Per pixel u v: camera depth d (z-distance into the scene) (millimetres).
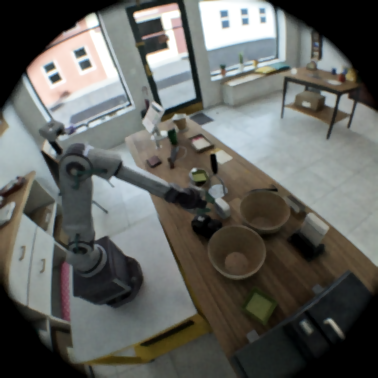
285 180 2103
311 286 554
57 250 1650
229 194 900
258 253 611
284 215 676
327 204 1766
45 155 2271
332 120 2240
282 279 591
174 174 1098
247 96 3743
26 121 2645
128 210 2290
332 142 2402
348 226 1556
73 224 474
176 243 772
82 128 3240
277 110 3328
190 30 2870
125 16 2355
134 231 992
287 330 387
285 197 755
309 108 2647
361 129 2487
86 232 503
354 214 1619
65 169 355
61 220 1927
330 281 548
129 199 2429
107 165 387
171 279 773
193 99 3730
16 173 2014
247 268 637
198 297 610
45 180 2675
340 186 1876
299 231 648
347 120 2713
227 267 656
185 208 598
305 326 330
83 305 757
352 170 1989
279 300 550
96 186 2799
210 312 570
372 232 1452
